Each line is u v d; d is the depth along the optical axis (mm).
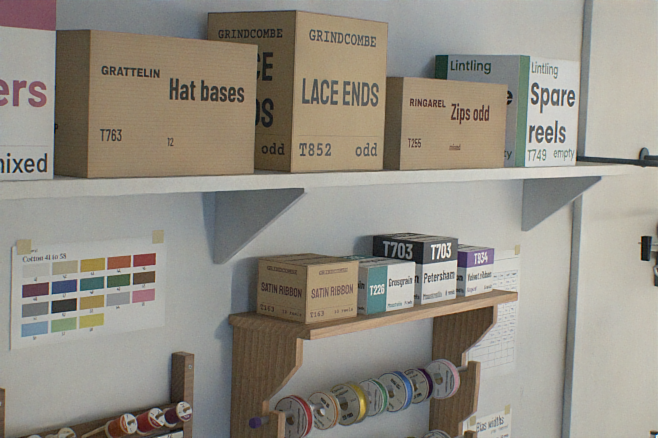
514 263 2824
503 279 2791
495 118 2279
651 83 3324
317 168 1903
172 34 1939
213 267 2054
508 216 2791
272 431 2050
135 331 1928
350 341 2365
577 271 3027
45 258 1777
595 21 2989
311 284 2022
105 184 1549
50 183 1482
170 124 1642
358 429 2408
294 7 2161
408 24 2431
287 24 1846
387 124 2078
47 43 1478
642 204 3340
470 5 2599
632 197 3288
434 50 2508
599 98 3094
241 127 1750
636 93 3257
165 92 1630
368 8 2326
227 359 2098
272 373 2045
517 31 2757
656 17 3315
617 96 3171
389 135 2076
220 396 2092
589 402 3185
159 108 1624
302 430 2093
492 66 2383
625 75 3197
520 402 2902
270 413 2051
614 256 3232
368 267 2131
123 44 1567
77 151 1549
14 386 1755
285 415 2091
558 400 3051
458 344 2543
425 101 2104
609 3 3095
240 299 2112
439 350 2575
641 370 3421
